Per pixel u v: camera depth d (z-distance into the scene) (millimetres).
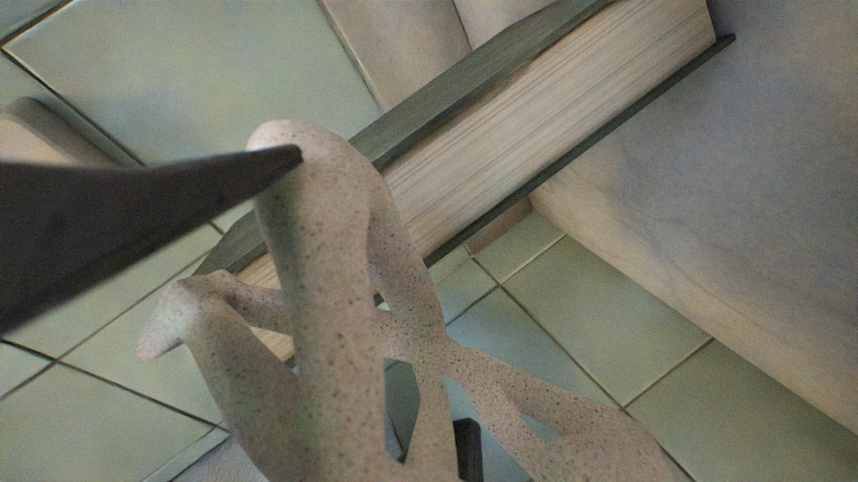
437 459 62
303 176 63
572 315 345
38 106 223
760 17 123
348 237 62
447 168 124
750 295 210
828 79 119
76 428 343
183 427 390
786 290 187
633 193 239
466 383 101
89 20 218
